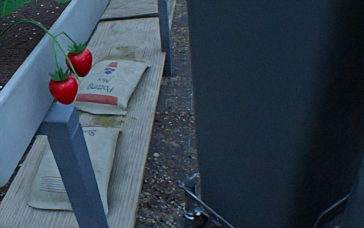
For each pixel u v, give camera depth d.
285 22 0.425
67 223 0.930
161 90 1.533
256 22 0.459
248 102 0.543
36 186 1.027
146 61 1.516
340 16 0.392
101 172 0.980
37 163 1.174
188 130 1.273
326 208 0.695
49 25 0.439
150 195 1.086
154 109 1.222
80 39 0.517
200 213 0.902
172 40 1.886
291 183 0.570
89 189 0.471
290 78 0.460
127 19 1.977
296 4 0.403
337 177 0.638
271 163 0.570
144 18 1.914
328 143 0.538
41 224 0.955
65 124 0.397
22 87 0.341
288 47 0.439
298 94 0.465
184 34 1.901
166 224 0.986
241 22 0.479
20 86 0.336
